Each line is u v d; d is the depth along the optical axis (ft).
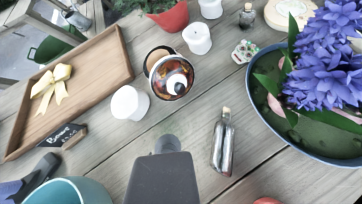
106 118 1.334
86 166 1.171
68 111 1.490
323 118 0.567
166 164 0.236
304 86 0.434
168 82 1.037
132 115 1.107
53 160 1.223
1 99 1.958
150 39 1.707
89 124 1.356
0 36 2.430
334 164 0.624
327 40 0.525
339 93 0.355
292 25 0.735
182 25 1.562
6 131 1.632
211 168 0.926
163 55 1.407
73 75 1.756
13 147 1.429
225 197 0.848
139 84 1.420
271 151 0.886
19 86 1.992
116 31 1.963
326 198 0.748
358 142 0.662
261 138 0.928
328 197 0.747
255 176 0.853
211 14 1.518
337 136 0.694
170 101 1.158
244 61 1.207
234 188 0.854
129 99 1.106
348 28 0.466
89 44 1.946
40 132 1.461
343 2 0.469
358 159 0.641
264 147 0.903
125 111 1.065
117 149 1.161
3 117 1.764
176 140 0.429
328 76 0.366
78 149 1.264
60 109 1.536
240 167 0.889
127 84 1.463
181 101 1.204
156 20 1.404
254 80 0.921
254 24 1.383
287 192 0.793
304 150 0.696
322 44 0.540
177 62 1.114
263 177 0.843
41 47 3.684
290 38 0.767
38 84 1.738
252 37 1.317
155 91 1.103
